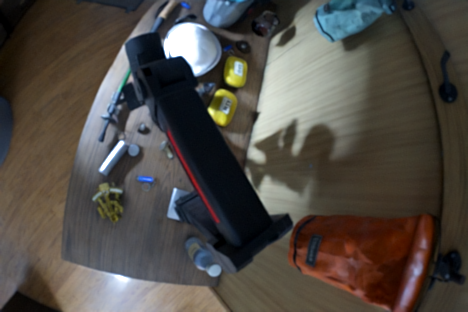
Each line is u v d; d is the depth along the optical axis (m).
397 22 0.257
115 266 0.490
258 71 0.793
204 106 0.220
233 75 0.682
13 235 0.664
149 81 0.197
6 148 0.678
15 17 0.466
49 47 0.842
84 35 0.994
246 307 0.474
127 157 0.543
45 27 0.780
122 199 0.527
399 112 0.263
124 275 0.499
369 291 0.158
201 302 1.316
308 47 0.559
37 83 0.824
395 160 0.259
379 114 0.303
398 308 0.122
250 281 0.503
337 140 0.389
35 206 0.813
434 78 0.182
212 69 0.693
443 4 0.125
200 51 0.568
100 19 1.046
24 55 0.711
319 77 0.485
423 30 0.186
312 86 0.504
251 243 0.191
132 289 1.089
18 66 0.693
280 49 0.735
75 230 0.442
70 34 0.928
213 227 0.289
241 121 0.736
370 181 0.296
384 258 0.164
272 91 0.703
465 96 0.137
